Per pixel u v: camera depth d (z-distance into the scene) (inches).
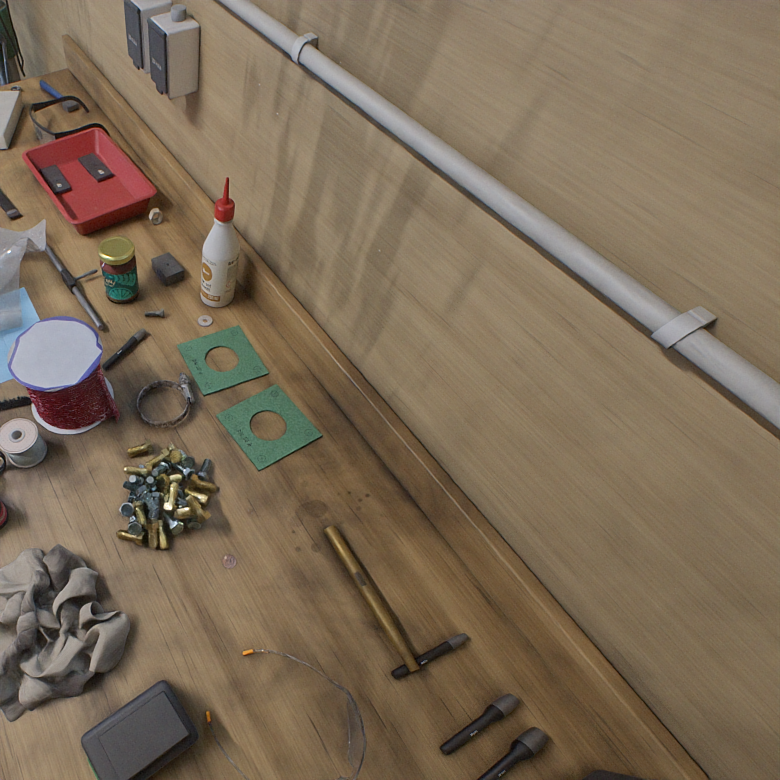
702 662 14.51
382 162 17.71
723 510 12.43
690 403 12.13
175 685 19.61
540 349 15.14
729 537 12.55
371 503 22.89
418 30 14.54
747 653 13.28
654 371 12.56
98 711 19.30
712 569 13.22
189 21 24.54
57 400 23.05
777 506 11.40
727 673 13.98
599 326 13.32
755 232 9.92
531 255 14.21
